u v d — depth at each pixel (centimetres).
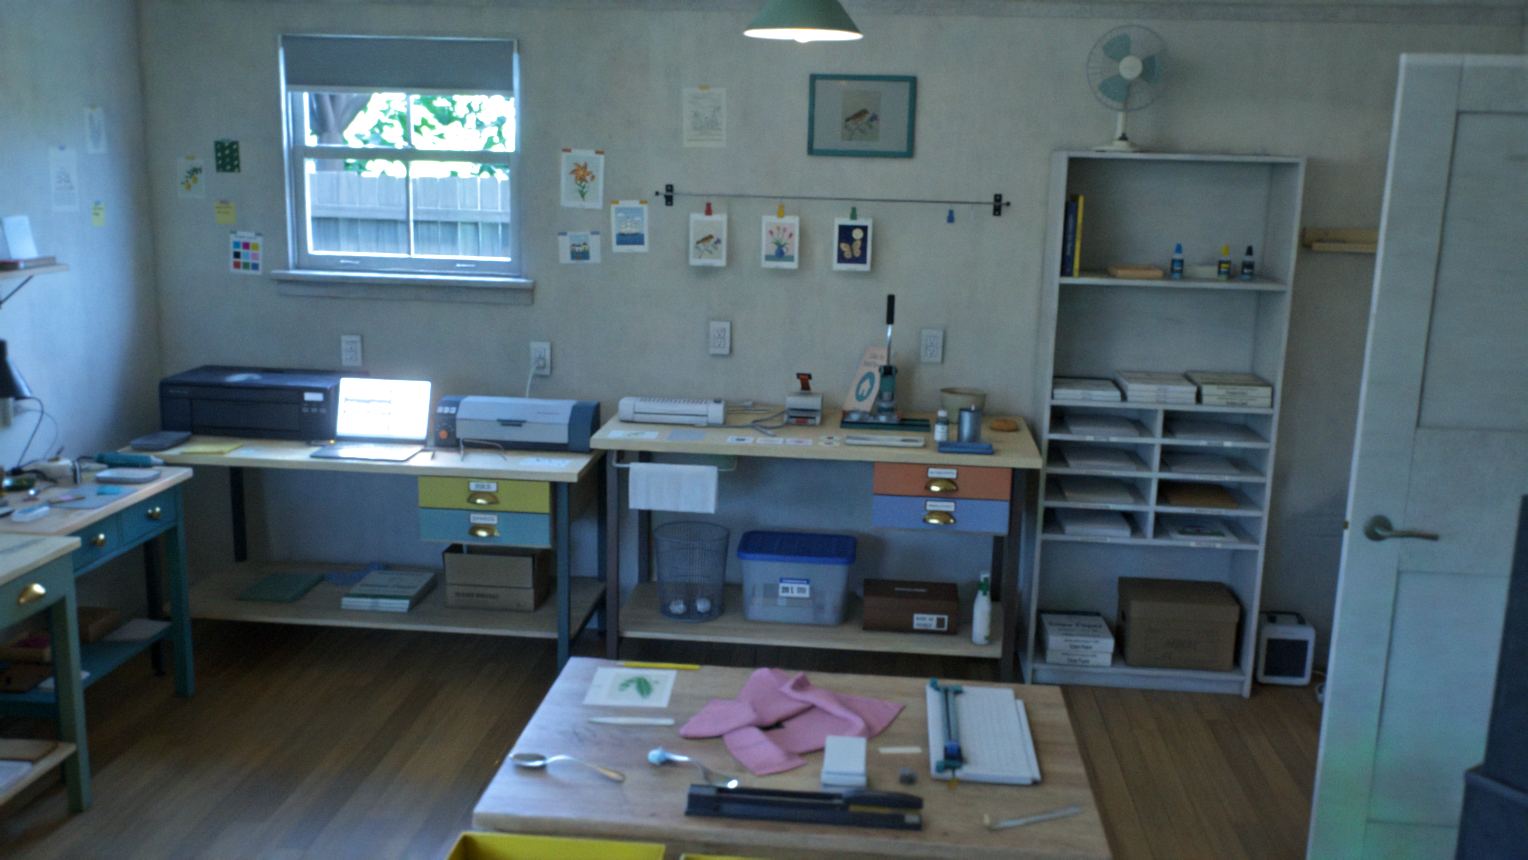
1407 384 315.8
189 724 428.1
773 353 494.5
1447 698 331.0
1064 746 238.0
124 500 399.2
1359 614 327.7
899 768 227.9
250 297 507.6
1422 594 326.4
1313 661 499.2
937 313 486.4
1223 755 425.7
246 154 496.7
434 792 387.9
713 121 479.6
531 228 493.0
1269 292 461.7
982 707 250.6
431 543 521.1
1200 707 462.1
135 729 423.6
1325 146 463.4
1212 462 471.6
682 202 486.3
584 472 442.4
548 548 486.1
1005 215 477.3
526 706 448.1
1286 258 443.8
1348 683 331.4
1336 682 331.6
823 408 494.6
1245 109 463.2
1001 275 481.7
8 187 423.0
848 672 484.3
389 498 518.9
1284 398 481.7
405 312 503.5
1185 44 460.7
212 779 392.4
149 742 414.9
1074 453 476.4
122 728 424.0
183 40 490.3
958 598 462.2
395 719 435.5
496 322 501.2
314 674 469.9
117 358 486.8
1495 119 303.4
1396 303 312.3
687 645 506.1
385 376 509.2
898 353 490.5
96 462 433.0
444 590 493.6
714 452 431.7
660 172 484.9
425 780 395.0
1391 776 336.2
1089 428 460.8
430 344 505.1
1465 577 324.7
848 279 486.7
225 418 466.7
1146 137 467.9
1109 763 417.9
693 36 474.3
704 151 482.0
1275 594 496.3
